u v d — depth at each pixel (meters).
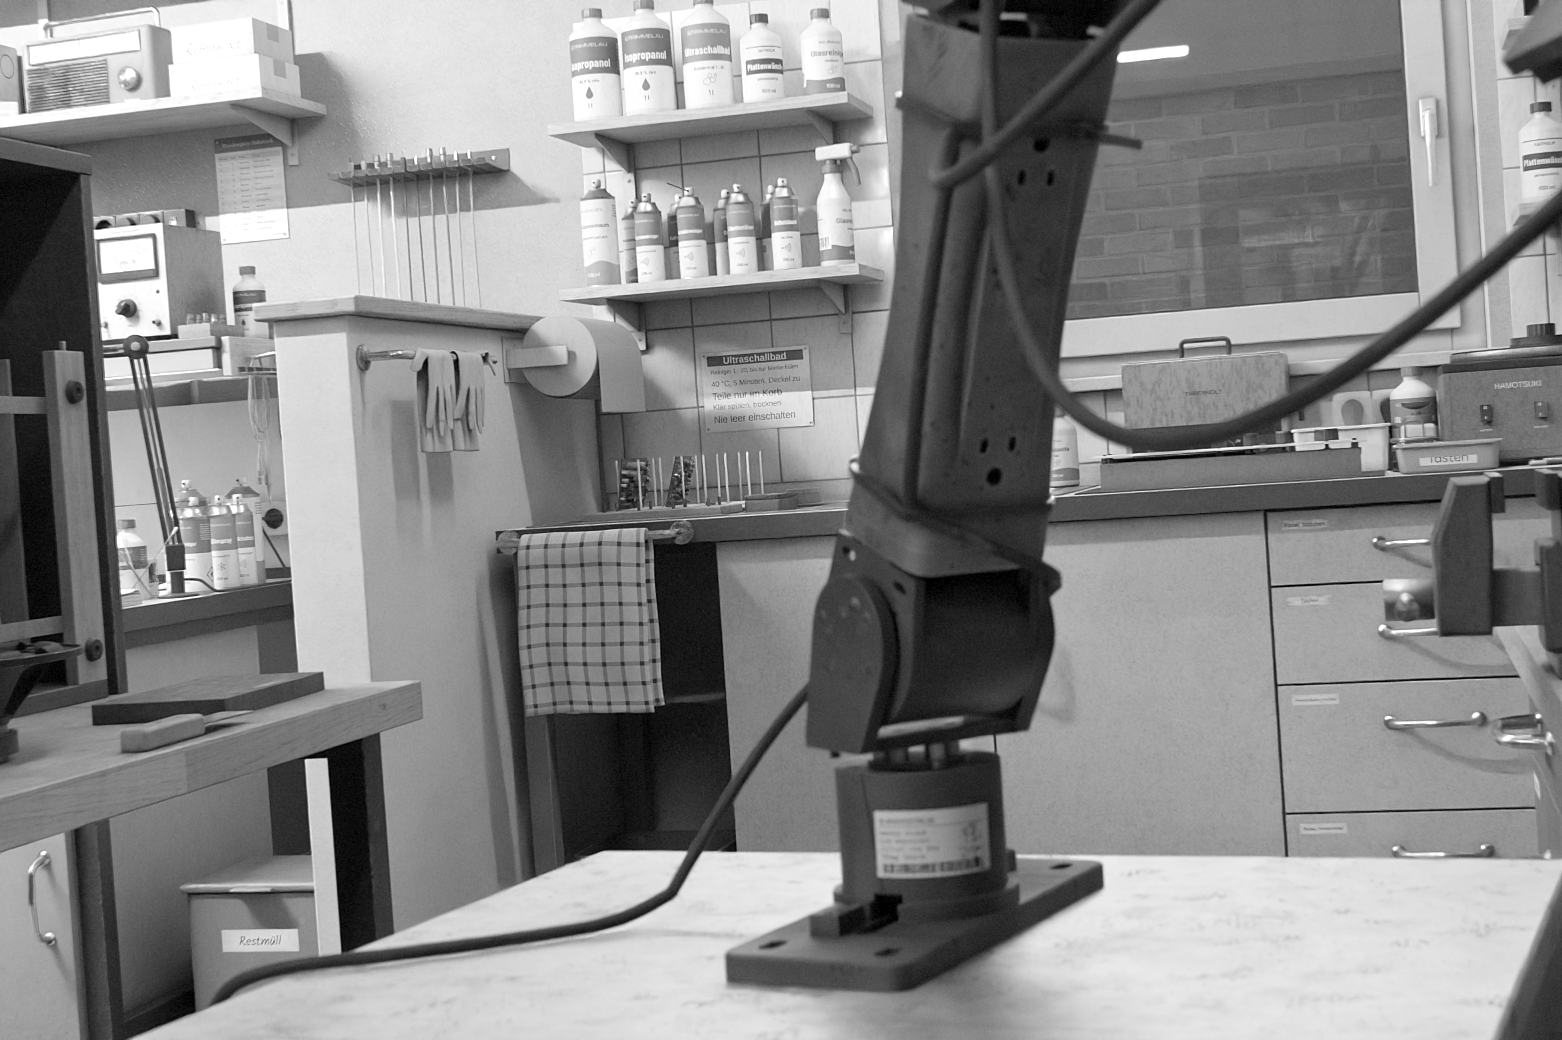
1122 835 3.538
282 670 4.443
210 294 4.170
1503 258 0.530
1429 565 3.403
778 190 4.060
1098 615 3.534
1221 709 3.491
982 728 0.862
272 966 0.868
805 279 3.997
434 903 3.489
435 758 3.525
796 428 4.232
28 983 3.555
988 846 0.849
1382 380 3.954
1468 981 0.736
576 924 0.897
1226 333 4.139
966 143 0.761
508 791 3.804
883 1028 0.727
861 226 4.185
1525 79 3.875
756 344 4.245
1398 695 3.421
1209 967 0.779
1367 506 3.424
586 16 4.181
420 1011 0.793
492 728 3.753
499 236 4.379
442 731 3.557
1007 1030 0.714
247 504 4.204
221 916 3.593
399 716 2.144
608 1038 0.738
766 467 4.249
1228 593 3.481
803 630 3.659
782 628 3.668
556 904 0.972
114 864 3.653
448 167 4.293
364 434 3.349
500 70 4.366
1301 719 3.460
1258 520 3.465
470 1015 0.783
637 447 4.314
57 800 1.592
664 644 4.323
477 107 4.381
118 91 4.375
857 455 0.847
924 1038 0.712
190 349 3.992
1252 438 3.545
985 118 0.701
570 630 3.650
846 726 0.842
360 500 3.324
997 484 0.811
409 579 3.472
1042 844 3.571
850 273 3.968
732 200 4.100
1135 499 3.487
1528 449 3.485
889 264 4.174
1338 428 3.723
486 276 4.389
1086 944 0.827
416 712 2.182
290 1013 0.804
